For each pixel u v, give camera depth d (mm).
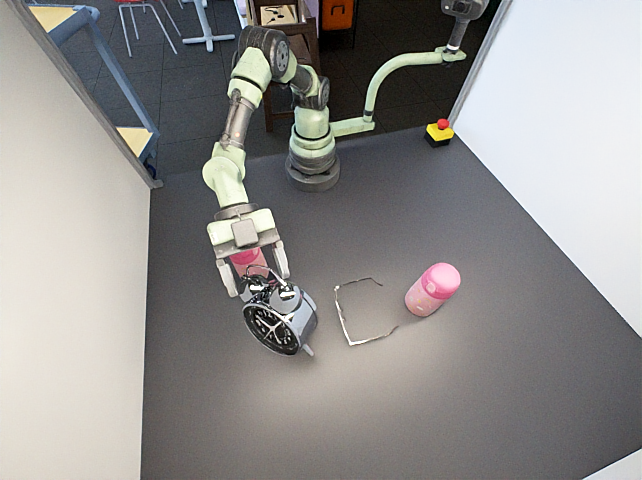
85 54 2834
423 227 789
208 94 2458
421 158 949
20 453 306
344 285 688
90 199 547
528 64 716
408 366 588
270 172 902
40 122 465
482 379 577
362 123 816
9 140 396
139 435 510
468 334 627
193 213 805
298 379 572
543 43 670
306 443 514
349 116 2307
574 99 637
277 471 491
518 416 541
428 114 2339
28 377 336
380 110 2361
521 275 710
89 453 394
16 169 395
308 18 1598
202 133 2157
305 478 486
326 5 2618
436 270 529
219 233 386
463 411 545
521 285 695
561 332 632
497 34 776
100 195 584
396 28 3290
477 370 586
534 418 540
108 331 500
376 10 3590
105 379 462
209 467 493
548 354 605
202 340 611
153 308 649
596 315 655
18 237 371
